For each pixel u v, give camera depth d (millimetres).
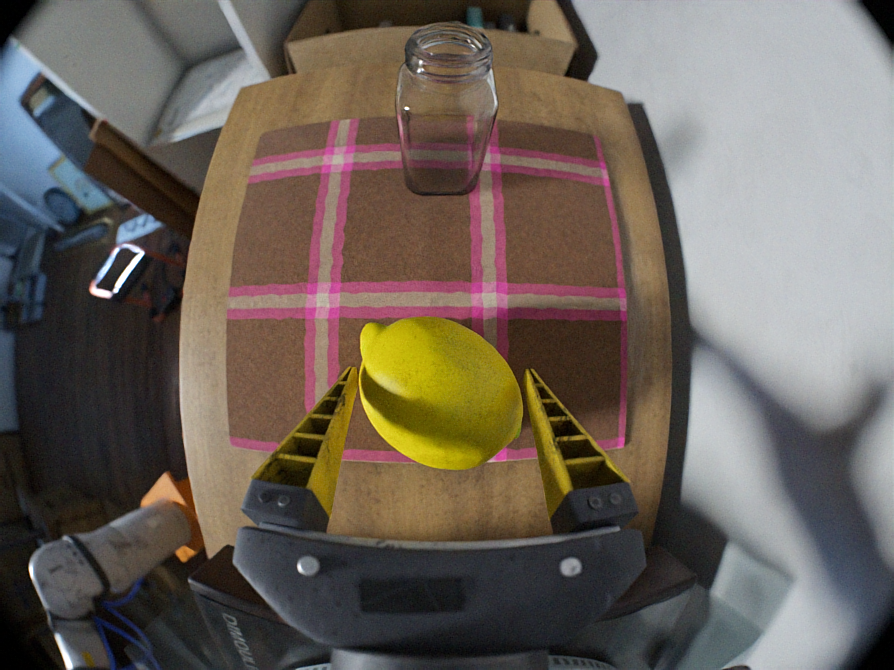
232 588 124
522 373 211
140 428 755
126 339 772
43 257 738
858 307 71
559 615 55
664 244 275
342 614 55
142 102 337
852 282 75
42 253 738
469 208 217
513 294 214
